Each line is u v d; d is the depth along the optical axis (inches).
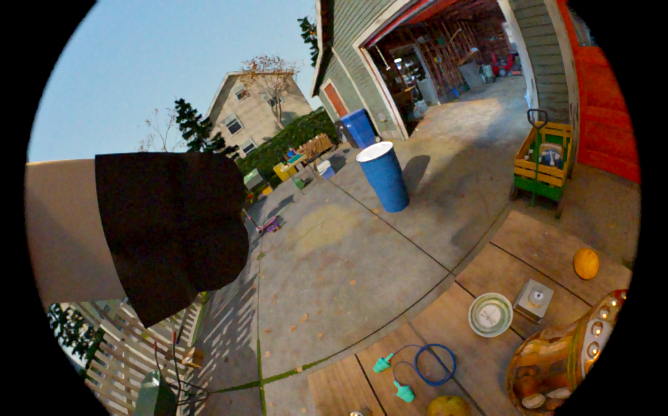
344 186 123.16
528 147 35.31
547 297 5.61
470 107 122.19
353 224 83.06
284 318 55.99
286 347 44.88
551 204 27.42
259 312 63.84
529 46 21.43
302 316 53.61
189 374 41.96
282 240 106.39
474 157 70.73
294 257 85.46
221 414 24.55
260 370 39.46
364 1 61.81
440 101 166.83
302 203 138.54
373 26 73.47
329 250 76.64
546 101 28.34
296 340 46.03
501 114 84.51
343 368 11.64
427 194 71.26
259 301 69.82
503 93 109.02
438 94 163.12
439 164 83.33
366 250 65.41
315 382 11.20
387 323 38.82
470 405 4.38
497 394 3.84
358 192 105.72
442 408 4.52
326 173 150.86
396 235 63.30
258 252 109.91
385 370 10.03
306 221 110.38
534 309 5.89
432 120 142.28
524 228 11.72
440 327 10.79
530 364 2.67
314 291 61.11
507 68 138.29
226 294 86.80
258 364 41.77
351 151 187.63
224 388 34.60
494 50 146.85
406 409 6.46
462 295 11.79
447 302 12.18
